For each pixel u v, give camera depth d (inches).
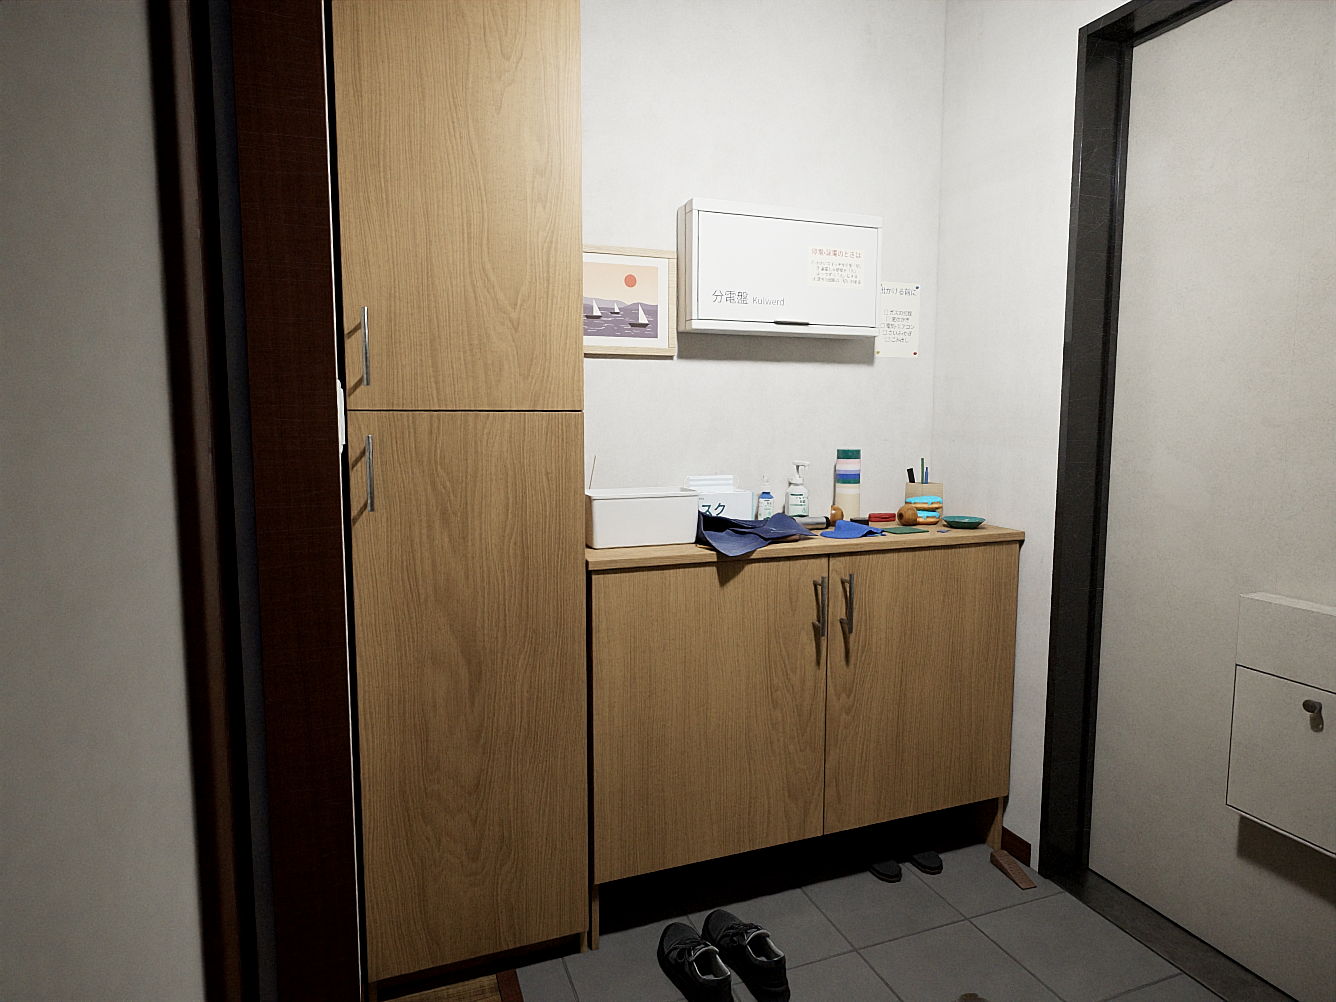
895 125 86.23
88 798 6.24
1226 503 65.14
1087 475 74.83
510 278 59.07
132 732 7.39
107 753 6.70
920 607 75.31
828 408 86.43
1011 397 80.05
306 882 49.00
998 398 81.72
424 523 58.45
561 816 64.32
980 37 82.46
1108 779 76.62
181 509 9.34
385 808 59.29
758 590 68.92
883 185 86.37
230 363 46.11
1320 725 56.65
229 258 45.62
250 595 47.58
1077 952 67.10
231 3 43.48
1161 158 69.48
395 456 57.31
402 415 57.23
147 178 8.55
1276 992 62.30
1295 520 60.30
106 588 6.82
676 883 76.81
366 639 57.73
